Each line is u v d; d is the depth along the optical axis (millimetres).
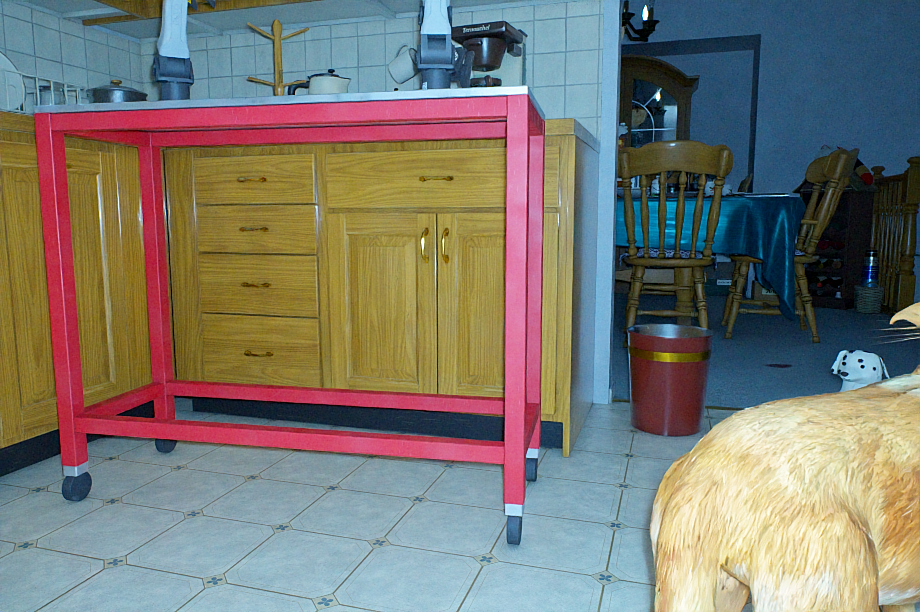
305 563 1326
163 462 1873
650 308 4966
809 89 5278
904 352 3356
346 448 1442
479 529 1469
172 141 1810
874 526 685
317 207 2040
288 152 2047
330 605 1183
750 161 5753
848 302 4895
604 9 2285
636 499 1623
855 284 4968
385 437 1431
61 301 1542
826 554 618
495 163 1839
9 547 1393
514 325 1331
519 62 2172
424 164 1900
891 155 5167
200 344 2231
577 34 2313
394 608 1174
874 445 696
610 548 1384
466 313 1923
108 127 1463
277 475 1777
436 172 1892
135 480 1745
